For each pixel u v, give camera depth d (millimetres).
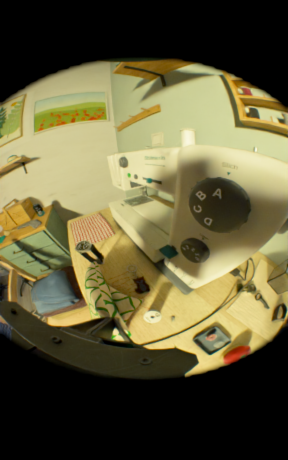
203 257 96
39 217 545
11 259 375
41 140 375
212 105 103
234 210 53
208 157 58
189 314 127
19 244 386
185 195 98
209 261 103
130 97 255
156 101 209
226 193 53
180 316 127
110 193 975
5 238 357
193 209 84
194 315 122
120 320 65
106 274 235
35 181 546
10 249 349
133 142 535
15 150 287
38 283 275
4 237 360
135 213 306
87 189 837
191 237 117
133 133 480
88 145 605
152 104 237
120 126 506
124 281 218
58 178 647
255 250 54
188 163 76
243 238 61
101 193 928
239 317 75
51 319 189
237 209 51
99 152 688
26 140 295
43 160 491
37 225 451
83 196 854
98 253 236
